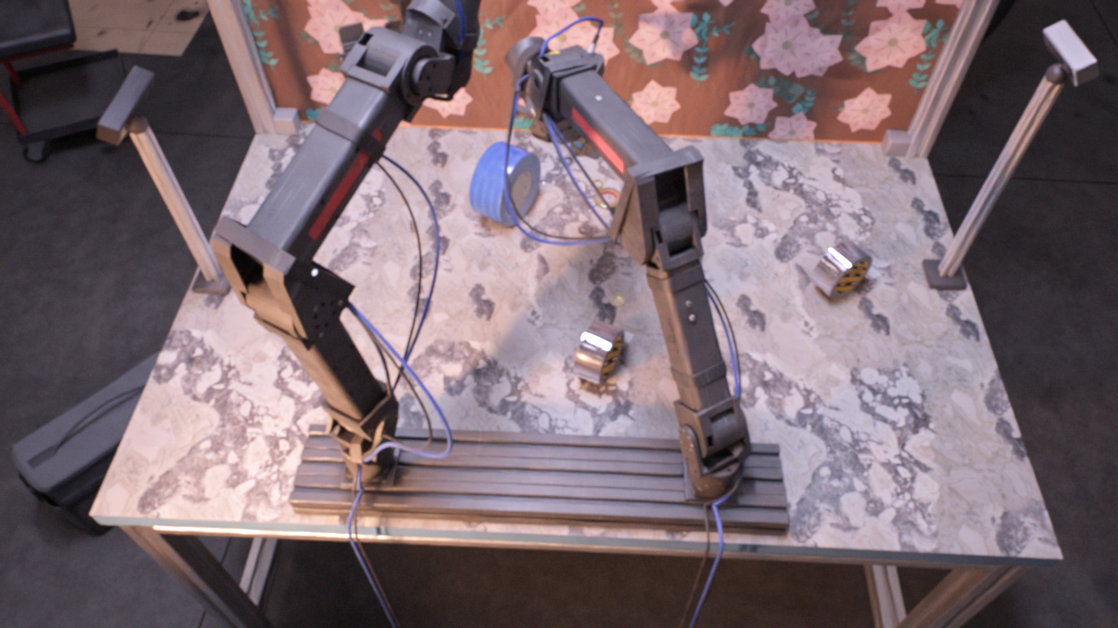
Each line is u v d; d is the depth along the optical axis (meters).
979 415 1.215
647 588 1.806
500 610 1.773
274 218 0.739
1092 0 3.299
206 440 1.174
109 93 2.701
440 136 1.593
